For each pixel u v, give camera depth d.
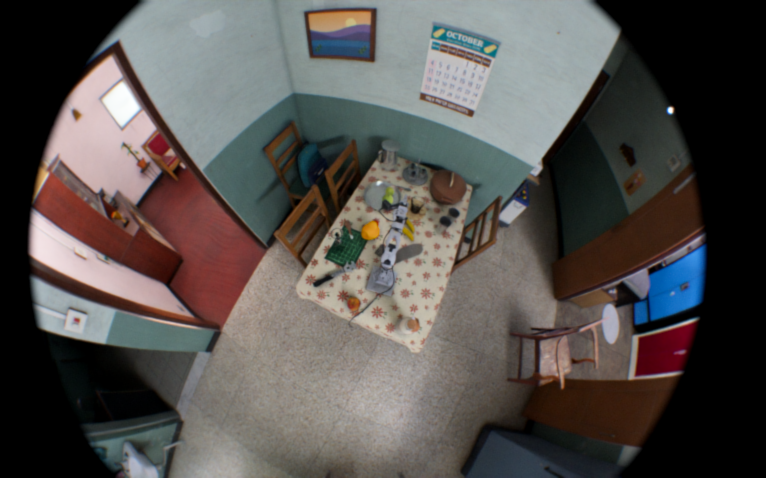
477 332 1.694
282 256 1.976
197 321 1.363
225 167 1.117
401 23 0.647
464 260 1.342
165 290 1.577
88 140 0.895
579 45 0.297
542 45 0.423
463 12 0.480
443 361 1.598
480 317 1.751
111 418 0.477
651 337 1.027
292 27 0.786
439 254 1.181
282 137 1.427
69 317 0.272
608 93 1.034
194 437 1.128
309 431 1.327
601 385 0.713
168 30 0.290
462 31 0.570
